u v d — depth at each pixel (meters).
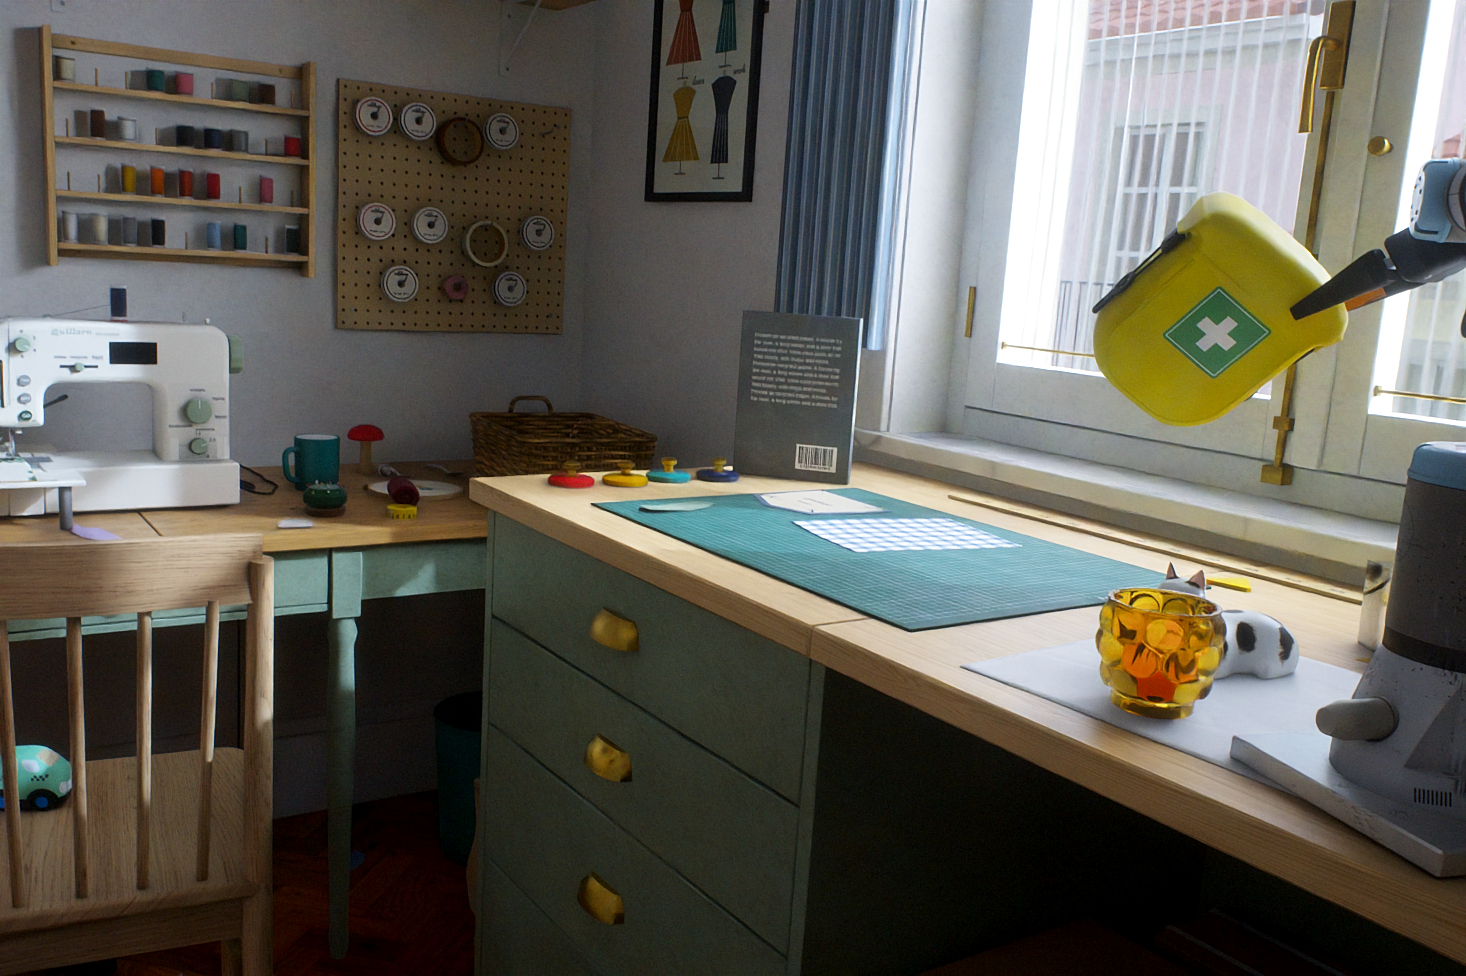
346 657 2.087
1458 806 0.740
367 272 2.588
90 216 2.309
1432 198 0.983
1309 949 1.369
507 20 2.667
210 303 2.450
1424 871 0.707
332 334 2.590
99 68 2.274
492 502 1.649
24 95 2.219
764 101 2.295
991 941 1.328
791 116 2.112
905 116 1.973
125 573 1.340
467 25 2.626
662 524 1.476
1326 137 1.546
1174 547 1.522
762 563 1.317
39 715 2.416
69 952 1.446
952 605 1.198
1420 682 0.759
